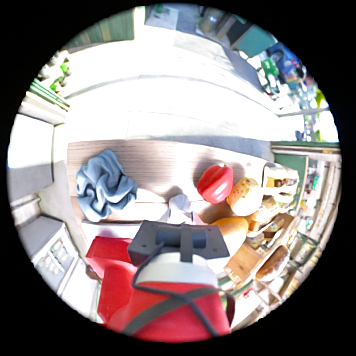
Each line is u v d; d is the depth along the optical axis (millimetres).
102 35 389
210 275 56
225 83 1105
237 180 313
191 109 1050
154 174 242
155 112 965
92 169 172
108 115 835
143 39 659
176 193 262
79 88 626
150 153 232
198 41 849
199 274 54
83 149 185
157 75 875
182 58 883
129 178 216
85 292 533
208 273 57
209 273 58
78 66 510
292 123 2204
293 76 750
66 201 798
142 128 959
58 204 754
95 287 830
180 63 897
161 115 983
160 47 770
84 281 656
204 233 110
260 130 1422
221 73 1062
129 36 540
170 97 969
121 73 752
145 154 230
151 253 84
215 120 1144
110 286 94
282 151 1300
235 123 1233
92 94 713
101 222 221
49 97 306
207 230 134
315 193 799
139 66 786
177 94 981
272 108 1542
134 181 232
